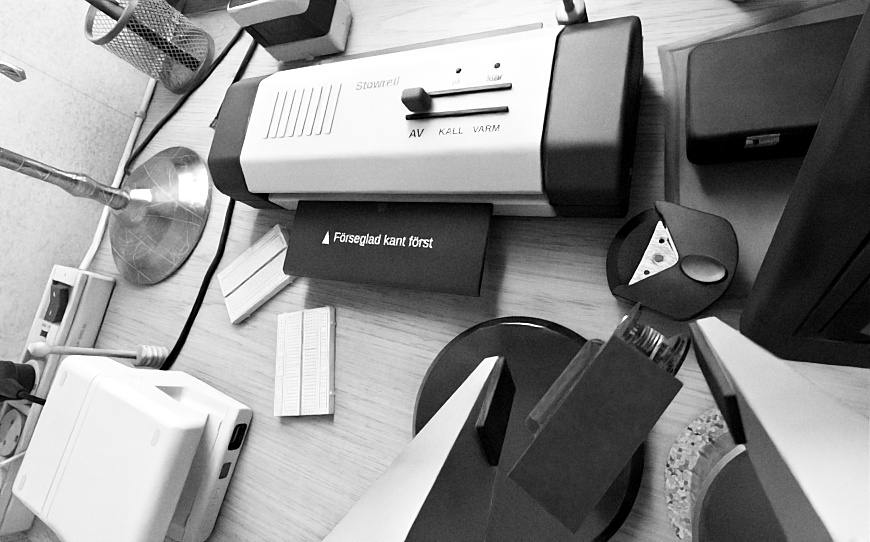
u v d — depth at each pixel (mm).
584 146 251
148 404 325
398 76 321
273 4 399
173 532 370
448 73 302
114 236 504
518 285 316
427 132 299
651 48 314
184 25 558
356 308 371
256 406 393
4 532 467
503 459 272
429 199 329
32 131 520
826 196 77
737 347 92
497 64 286
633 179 299
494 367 125
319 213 373
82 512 322
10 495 468
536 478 102
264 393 393
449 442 91
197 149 518
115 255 509
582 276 299
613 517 243
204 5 583
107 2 482
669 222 261
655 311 254
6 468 470
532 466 103
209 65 542
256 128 376
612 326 284
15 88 502
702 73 261
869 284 93
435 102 301
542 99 267
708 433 245
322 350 366
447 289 308
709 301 241
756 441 76
